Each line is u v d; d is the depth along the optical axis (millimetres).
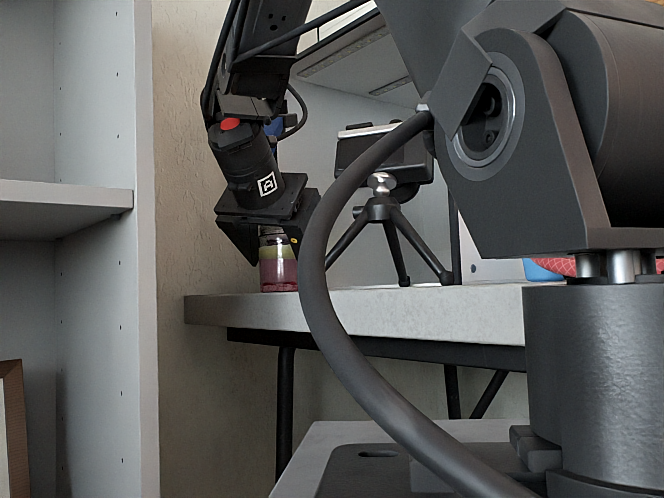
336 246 627
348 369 94
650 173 153
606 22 152
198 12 991
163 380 900
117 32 570
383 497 150
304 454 226
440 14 203
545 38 159
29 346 757
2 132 757
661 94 147
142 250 518
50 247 782
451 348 526
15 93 771
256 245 747
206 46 995
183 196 946
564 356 145
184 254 939
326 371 1101
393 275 1170
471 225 169
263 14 478
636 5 175
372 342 614
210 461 938
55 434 768
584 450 140
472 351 507
